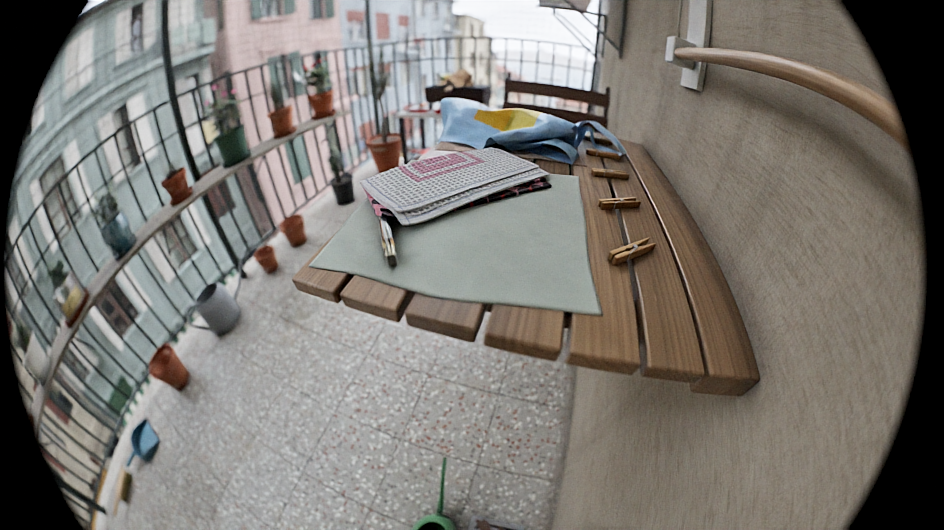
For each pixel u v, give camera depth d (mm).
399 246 288
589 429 616
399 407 864
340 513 581
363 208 347
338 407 847
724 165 261
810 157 101
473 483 684
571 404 862
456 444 777
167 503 372
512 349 213
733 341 186
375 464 715
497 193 363
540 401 879
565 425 809
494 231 306
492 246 287
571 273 257
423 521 506
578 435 685
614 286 245
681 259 274
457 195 344
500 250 282
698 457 201
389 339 1066
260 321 1097
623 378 515
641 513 248
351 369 962
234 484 560
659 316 216
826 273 91
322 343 1037
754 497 92
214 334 1014
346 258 274
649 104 561
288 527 507
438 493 659
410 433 799
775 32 86
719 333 195
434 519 511
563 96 936
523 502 633
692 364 177
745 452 134
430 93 1650
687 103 356
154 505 324
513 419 836
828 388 65
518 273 257
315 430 775
